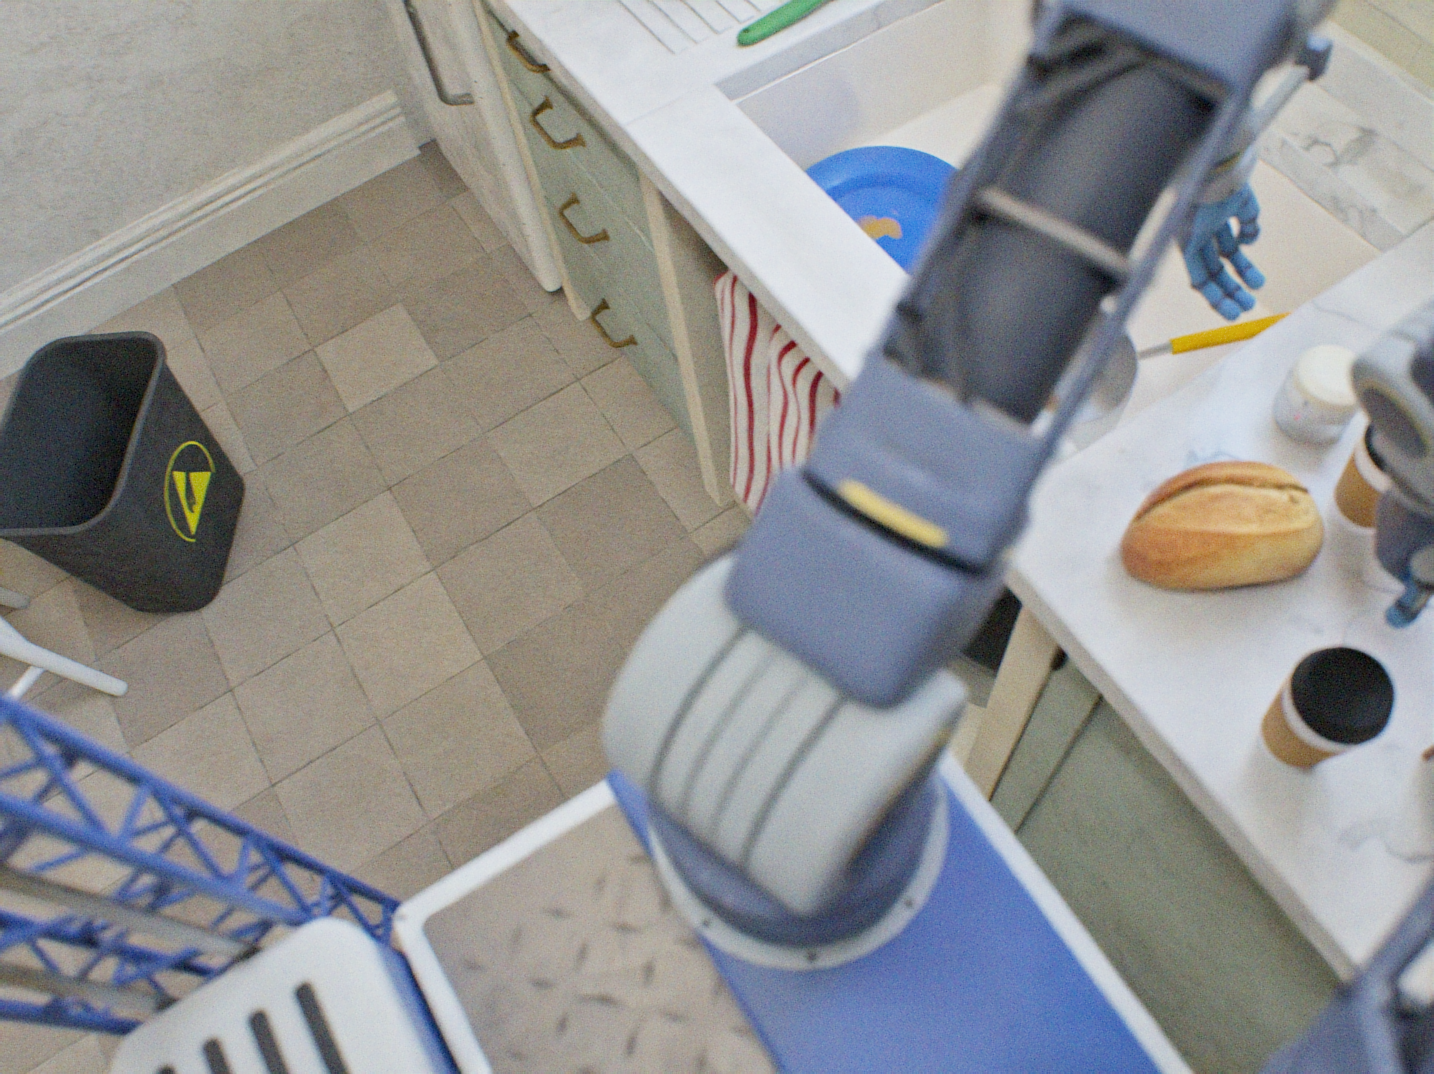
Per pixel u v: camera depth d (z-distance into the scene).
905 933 0.559
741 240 1.008
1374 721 0.641
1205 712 0.762
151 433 1.662
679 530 1.880
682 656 0.422
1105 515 0.843
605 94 1.123
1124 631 0.796
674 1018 0.585
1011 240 0.380
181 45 1.937
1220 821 0.745
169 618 1.887
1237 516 0.745
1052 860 1.328
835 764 0.396
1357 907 0.689
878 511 0.382
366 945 0.562
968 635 0.437
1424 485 0.511
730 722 0.411
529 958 0.607
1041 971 0.544
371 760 1.730
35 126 1.889
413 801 1.692
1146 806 0.984
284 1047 0.538
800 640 0.407
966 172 0.374
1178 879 1.006
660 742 0.424
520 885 0.627
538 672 1.778
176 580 1.775
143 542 1.657
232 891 0.509
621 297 1.715
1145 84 0.362
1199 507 0.757
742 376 1.386
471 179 2.145
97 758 0.456
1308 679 0.658
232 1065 0.535
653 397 2.016
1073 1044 0.526
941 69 1.300
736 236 1.011
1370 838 0.709
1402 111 0.976
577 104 1.355
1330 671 0.660
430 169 2.365
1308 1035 0.301
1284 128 1.023
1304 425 0.837
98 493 1.850
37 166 1.945
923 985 0.546
